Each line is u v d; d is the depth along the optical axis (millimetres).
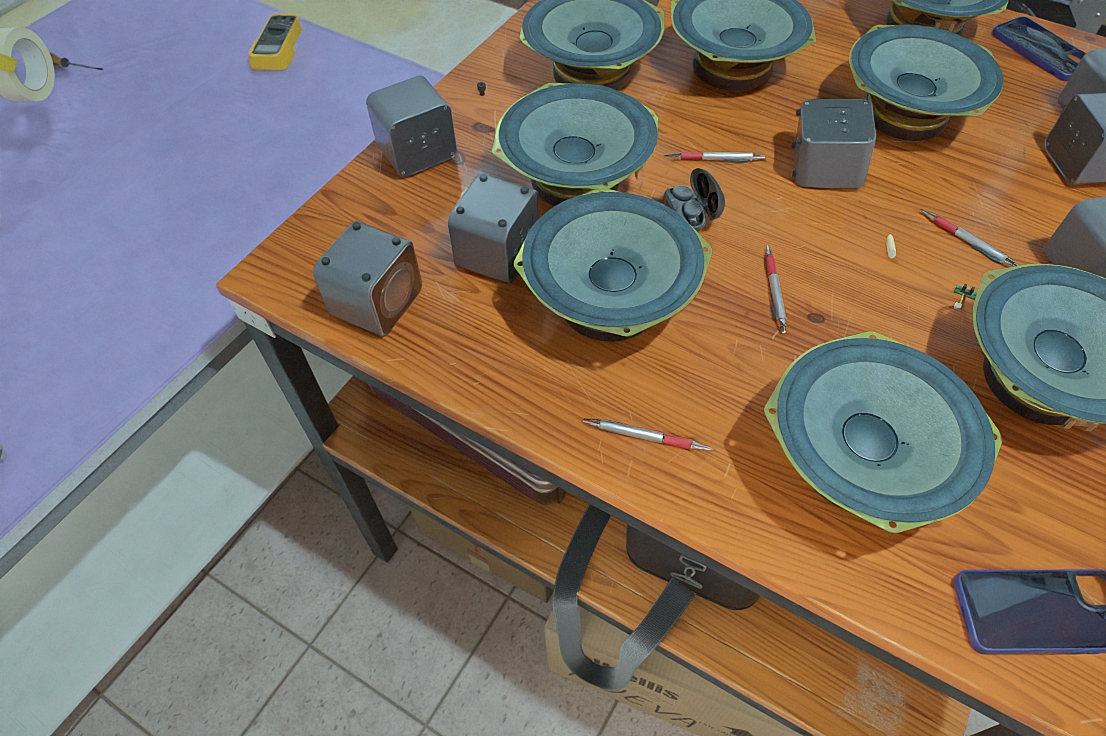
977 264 945
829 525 755
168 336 1148
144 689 1547
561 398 843
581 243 880
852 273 939
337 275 833
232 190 1326
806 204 1008
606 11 1139
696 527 756
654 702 1413
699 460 798
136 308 1180
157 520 1506
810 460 696
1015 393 739
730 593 1017
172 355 1128
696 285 821
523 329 898
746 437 812
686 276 824
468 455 1194
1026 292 814
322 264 839
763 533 751
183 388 1146
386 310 870
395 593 1653
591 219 887
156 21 1633
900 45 1075
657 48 1211
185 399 1160
